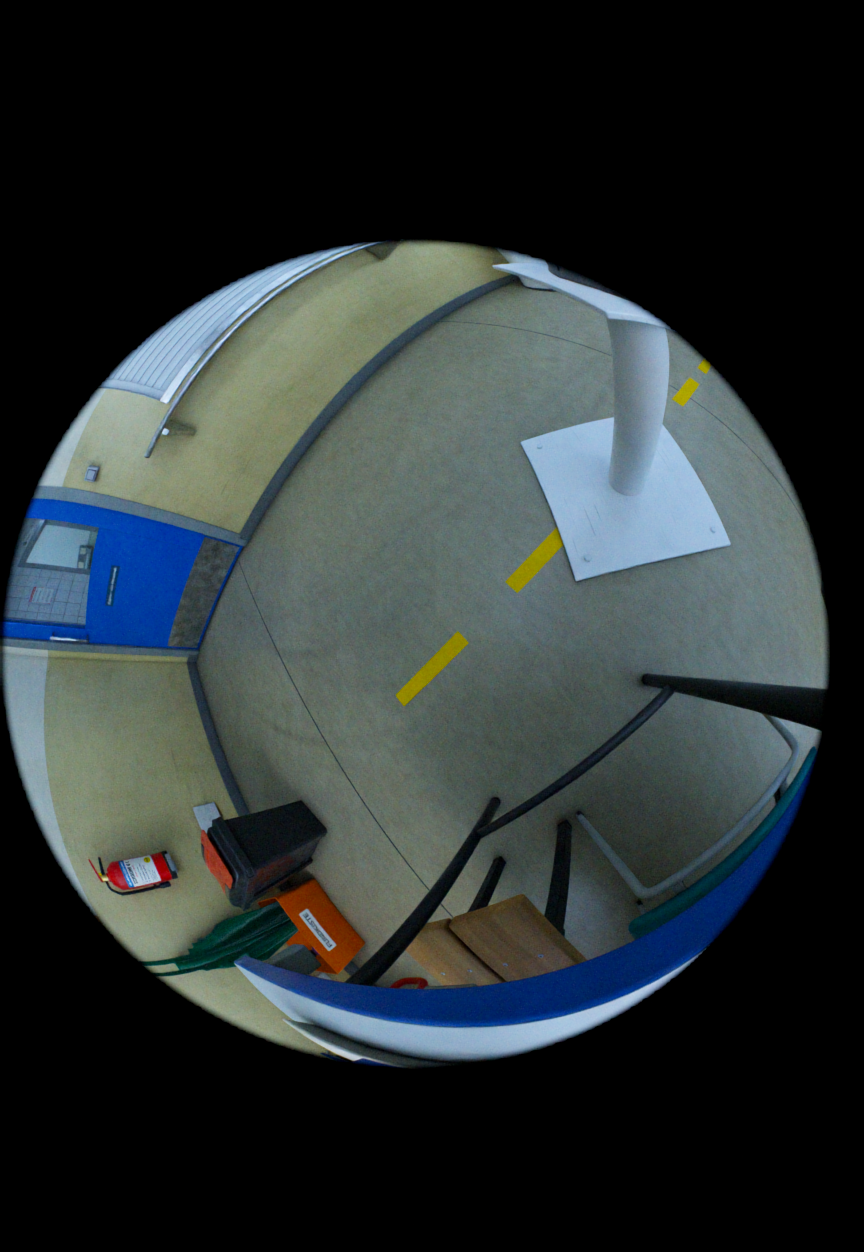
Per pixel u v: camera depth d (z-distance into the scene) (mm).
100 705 1050
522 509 740
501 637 764
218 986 425
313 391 1038
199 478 1036
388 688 943
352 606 1041
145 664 1515
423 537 902
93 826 600
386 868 920
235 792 1462
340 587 1079
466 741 800
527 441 714
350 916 1014
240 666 1471
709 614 477
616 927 484
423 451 918
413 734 888
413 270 510
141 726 1237
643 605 576
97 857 499
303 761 1157
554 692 686
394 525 964
